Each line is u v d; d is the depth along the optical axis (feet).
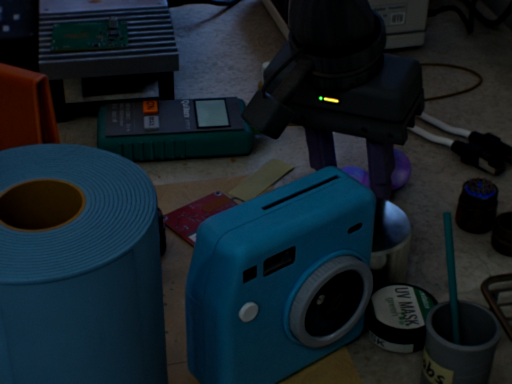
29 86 2.467
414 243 2.553
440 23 3.638
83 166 1.689
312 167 2.643
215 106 2.934
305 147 2.927
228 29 3.574
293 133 2.991
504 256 2.514
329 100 2.381
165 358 1.790
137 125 2.843
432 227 2.611
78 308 1.492
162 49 2.972
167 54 2.942
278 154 2.893
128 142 2.799
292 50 2.321
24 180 1.652
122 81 3.244
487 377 2.031
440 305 2.049
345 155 2.894
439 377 2.016
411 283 2.422
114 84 3.226
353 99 2.346
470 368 1.980
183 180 2.776
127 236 1.531
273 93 2.254
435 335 1.976
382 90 2.301
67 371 1.554
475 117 3.083
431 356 2.013
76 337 1.522
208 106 2.933
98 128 2.866
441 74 3.313
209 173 2.807
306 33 2.213
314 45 2.239
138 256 1.539
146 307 1.614
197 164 2.844
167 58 2.948
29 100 2.489
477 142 2.905
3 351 1.526
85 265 1.471
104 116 2.895
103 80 3.248
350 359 2.192
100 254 1.493
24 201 1.662
